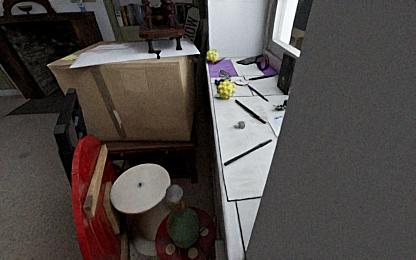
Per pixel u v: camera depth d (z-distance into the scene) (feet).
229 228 0.970
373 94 0.172
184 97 3.203
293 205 0.354
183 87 3.110
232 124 1.709
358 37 0.185
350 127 0.203
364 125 0.184
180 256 2.553
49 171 4.984
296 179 0.337
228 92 1.987
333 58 0.223
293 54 2.325
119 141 3.864
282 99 2.075
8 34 7.060
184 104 3.259
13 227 3.784
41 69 8.453
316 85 0.261
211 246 2.598
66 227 3.763
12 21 6.579
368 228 0.186
